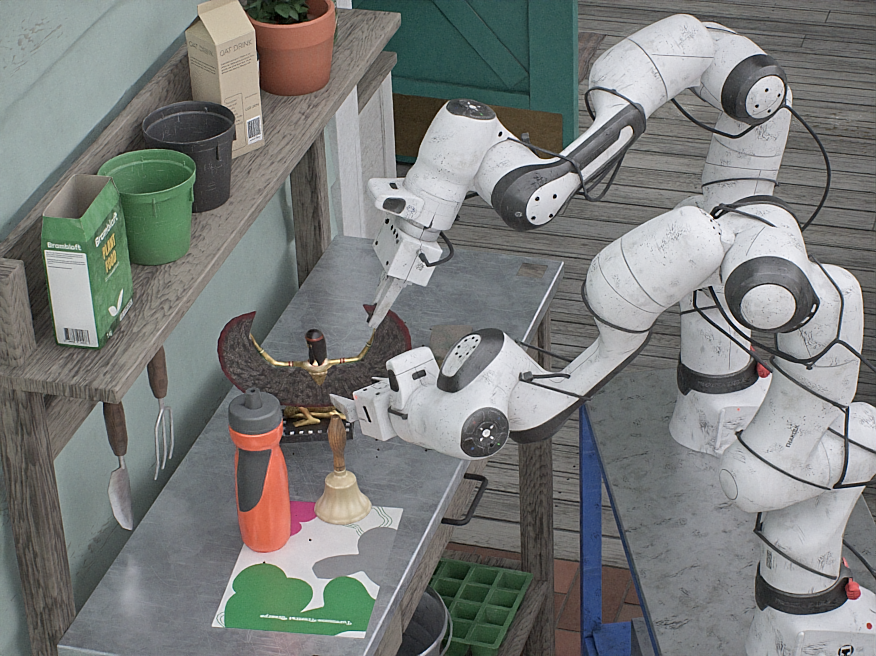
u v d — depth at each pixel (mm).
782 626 3292
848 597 3279
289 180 4061
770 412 3124
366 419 3244
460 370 3096
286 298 4105
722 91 3423
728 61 3426
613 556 4693
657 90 3375
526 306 3869
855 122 6270
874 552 3562
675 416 3838
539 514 4202
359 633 3161
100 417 3380
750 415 3785
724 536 3611
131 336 3007
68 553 3330
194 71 3380
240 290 3877
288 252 4106
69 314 2961
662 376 4001
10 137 3014
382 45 3763
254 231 3923
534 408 3138
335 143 4232
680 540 3606
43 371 2943
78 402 3201
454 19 5871
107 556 3479
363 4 5946
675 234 2971
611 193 5985
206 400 3798
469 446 3063
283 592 3244
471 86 5957
